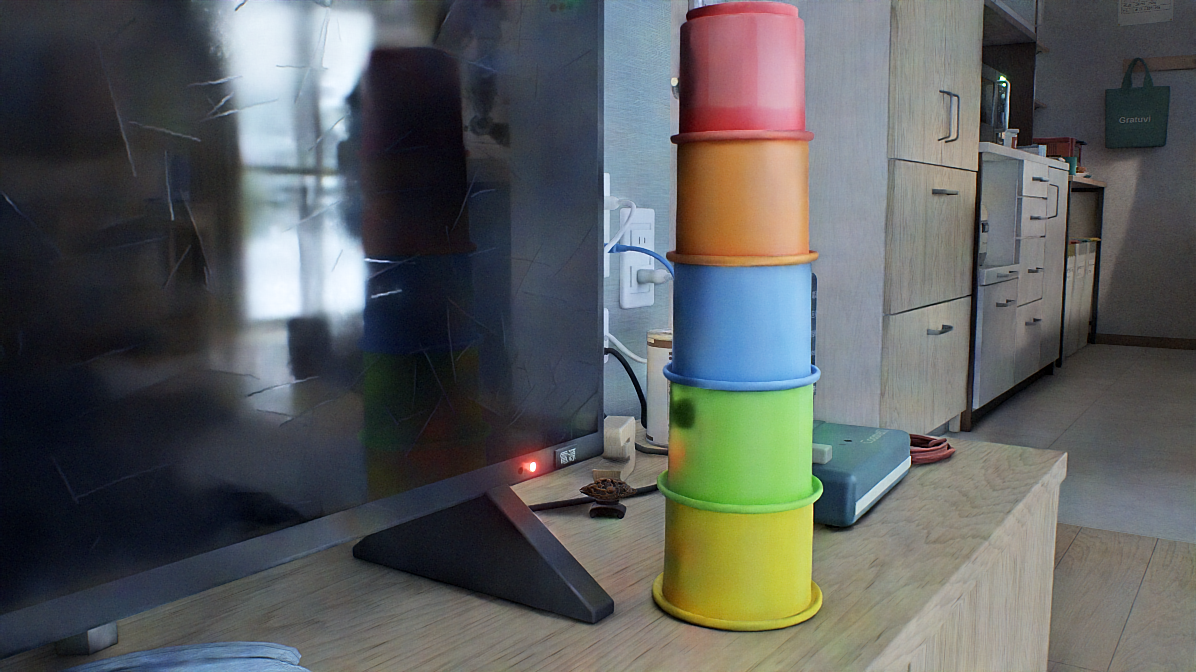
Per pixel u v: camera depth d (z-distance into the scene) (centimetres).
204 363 43.8
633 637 55.1
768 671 50.9
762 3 52.9
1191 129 501.2
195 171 42.8
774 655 52.8
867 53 240.4
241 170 44.7
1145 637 159.4
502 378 60.9
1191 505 233.0
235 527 45.7
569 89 64.5
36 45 36.9
